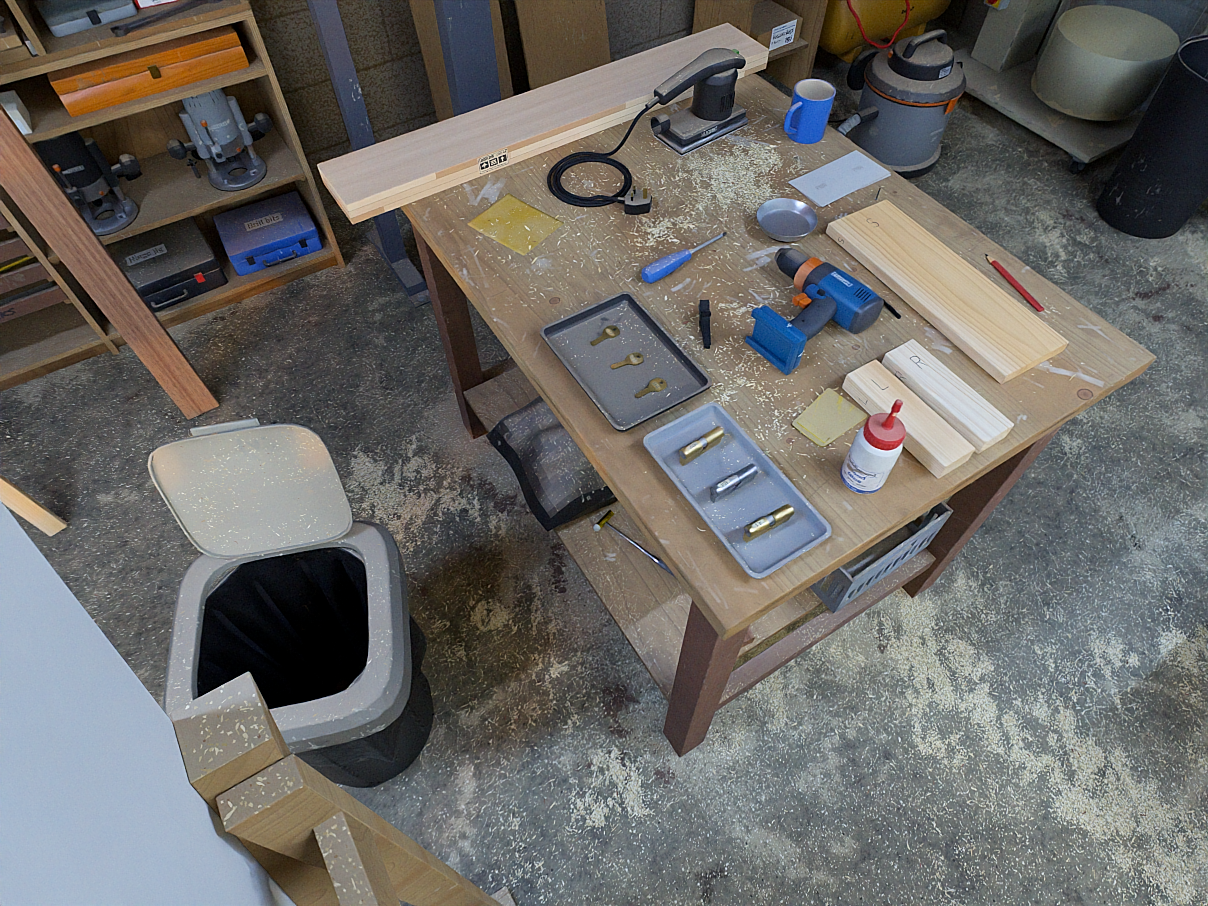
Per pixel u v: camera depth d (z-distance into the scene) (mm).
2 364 2285
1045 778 1658
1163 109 2422
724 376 1183
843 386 1162
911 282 1272
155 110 2300
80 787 228
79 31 1840
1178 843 1580
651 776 1666
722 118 1528
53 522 2005
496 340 2433
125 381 2344
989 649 1827
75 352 2331
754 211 1418
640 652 1604
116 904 220
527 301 1284
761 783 1656
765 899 1529
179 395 2185
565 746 1704
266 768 427
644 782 1659
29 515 1966
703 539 1017
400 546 2002
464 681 1792
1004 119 3139
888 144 2740
